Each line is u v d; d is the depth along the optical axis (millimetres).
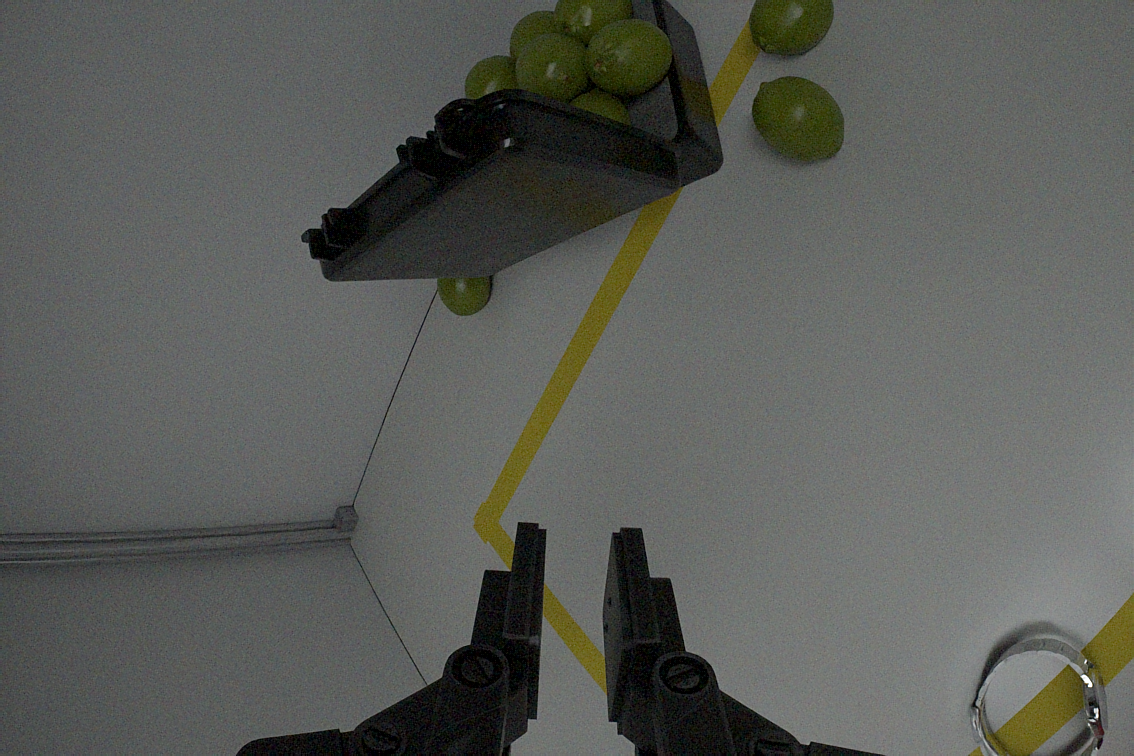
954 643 314
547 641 550
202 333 542
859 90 383
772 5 372
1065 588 273
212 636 576
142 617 537
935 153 346
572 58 399
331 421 725
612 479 513
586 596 522
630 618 110
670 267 488
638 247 512
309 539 774
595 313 540
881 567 354
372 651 691
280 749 79
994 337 318
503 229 386
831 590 375
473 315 662
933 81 346
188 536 649
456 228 358
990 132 320
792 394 410
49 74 317
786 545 402
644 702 98
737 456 435
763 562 412
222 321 551
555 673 540
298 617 673
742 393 436
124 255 444
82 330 447
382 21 481
